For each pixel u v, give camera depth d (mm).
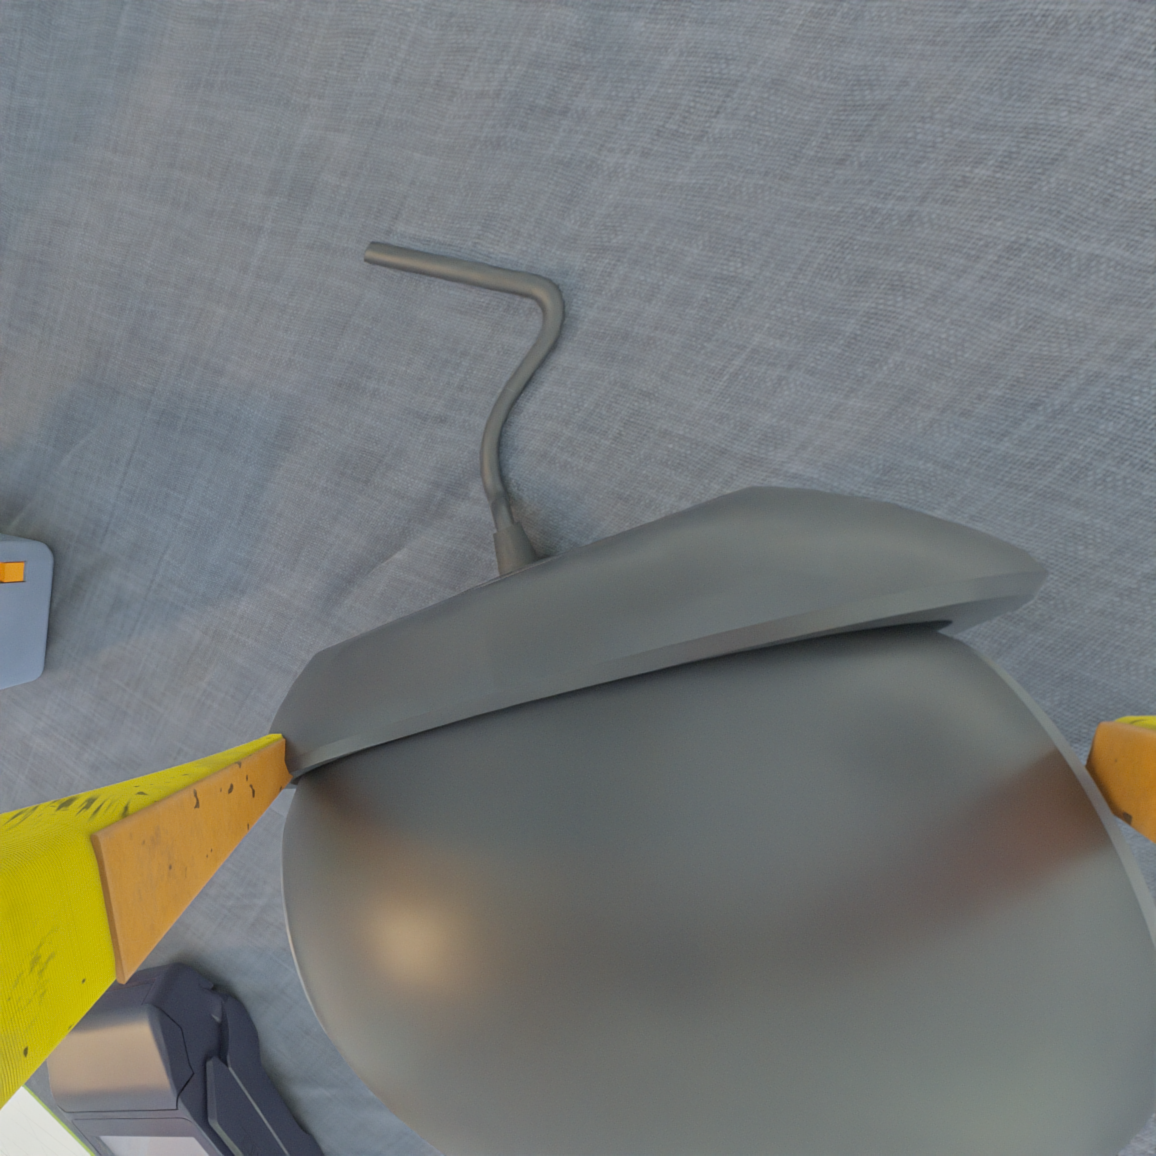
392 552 198
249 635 233
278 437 207
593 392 161
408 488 191
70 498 259
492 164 159
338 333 189
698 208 142
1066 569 129
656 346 153
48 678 295
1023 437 128
